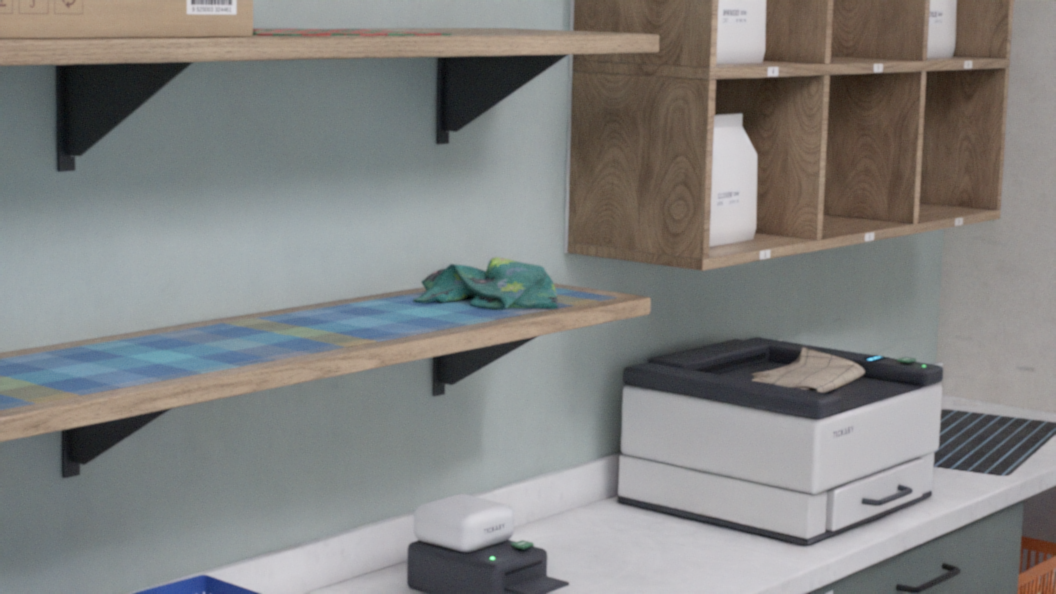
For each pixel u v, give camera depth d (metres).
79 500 2.401
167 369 2.196
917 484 3.223
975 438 3.746
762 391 3.012
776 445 3.000
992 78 3.671
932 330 4.137
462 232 2.904
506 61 2.742
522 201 3.006
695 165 2.919
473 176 2.908
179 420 2.512
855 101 3.487
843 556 2.955
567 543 2.982
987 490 3.361
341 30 2.451
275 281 2.616
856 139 3.494
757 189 3.247
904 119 3.428
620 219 3.021
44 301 2.323
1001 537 3.423
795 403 2.970
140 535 2.484
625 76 2.984
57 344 2.335
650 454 3.160
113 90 2.243
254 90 2.545
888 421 3.120
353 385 2.760
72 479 2.388
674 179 2.946
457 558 2.668
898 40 3.418
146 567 2.499
